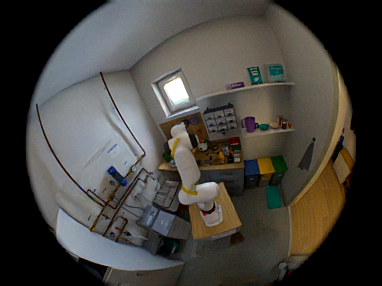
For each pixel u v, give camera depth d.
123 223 0.711
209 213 0.570
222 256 0.667
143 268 0.267
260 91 0.821
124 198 0.862
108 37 0.240
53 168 0.222
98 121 0.732
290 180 0.844
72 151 0.451
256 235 0.738
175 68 0.943
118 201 0.783
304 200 0.644
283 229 0.567
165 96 1.314
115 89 0.900
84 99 0.548
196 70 0.905
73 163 0.445
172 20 0.378
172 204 1.147
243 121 1.114
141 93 1.268
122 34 0.306
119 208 0.741
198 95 1.093
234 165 0.969
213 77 0.908
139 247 0.696
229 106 0.985
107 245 0.317
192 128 1.390
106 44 0.300
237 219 0.539
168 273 0.379
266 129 0.894
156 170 1.431
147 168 1.276
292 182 0.781
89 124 0.635
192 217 0.687
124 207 0.821
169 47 0.770
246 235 0.811
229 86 0.810
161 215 1.005
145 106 1.383
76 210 0.315
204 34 0.595
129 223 0.789
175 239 1.087
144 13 0.184
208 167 1.098
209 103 1.111
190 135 0.551
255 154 1.347
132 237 0.724
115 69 0.794
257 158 1.378
